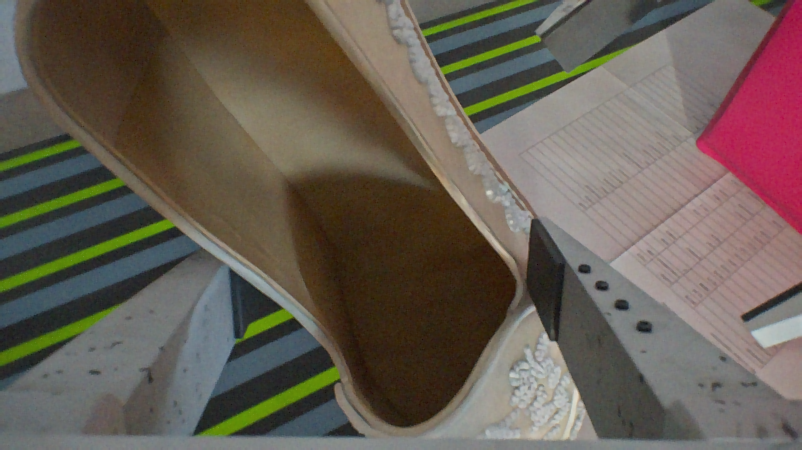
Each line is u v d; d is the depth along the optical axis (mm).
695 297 466
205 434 385
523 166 527
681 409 89
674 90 595
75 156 500
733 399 90
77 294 432
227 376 407
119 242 458
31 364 402
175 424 115
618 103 580
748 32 655
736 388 99
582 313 136
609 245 487
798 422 85
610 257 481
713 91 599
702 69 616
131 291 436
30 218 464
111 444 70
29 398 88
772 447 71
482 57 603
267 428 390
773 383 431
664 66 614
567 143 546
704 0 683
